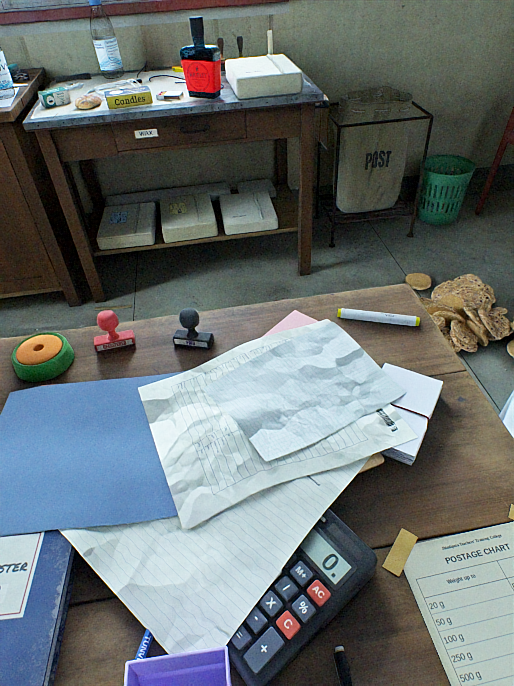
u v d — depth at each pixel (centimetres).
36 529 47.1
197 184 237.1
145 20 189.2
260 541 44.5
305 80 174.5
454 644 40.0
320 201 240.7
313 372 59.4
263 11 193.6
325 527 45.3
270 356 61.8
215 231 199.2
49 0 180.3
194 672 32.6
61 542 46.1
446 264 215.7
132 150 167.7
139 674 32.3
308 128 171.6
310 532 45.1
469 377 62.4
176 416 56.4
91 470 52.0
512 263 213.8
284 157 228.4
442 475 51.9
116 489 50.1
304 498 47.0
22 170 165.0
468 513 48.6
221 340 70.2
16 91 166.8
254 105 160.7
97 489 50.2
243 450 50.1
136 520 47.7
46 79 197.3
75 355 69.3
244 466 49.0
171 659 31.1
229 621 40.5
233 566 43.5
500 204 255.4
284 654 38.7
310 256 208.1
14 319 200.7
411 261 218.9
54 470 52.2
